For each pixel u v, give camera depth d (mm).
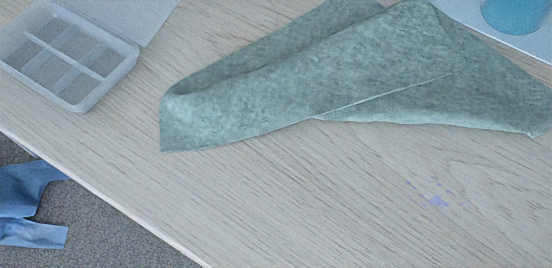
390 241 384
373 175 406
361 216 392
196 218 395
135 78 450
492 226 387
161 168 414
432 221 389
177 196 403
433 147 415
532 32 453
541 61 446
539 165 406
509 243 381
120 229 1188
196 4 483
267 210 396
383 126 424
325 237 386
